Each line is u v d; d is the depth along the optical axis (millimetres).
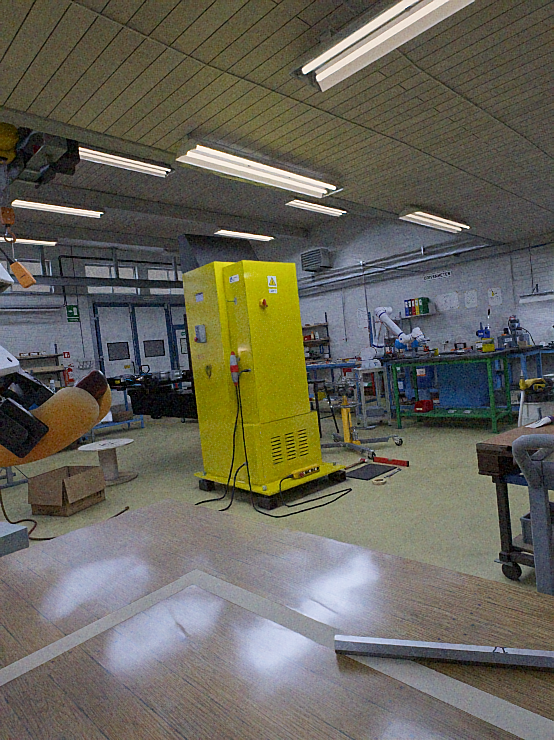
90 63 2187
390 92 2725
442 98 2859
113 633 654
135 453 6320
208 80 2418
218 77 2402
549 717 438
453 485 3587
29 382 450
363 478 3992
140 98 2516
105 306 10815
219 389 3953
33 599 780
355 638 558
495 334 8260
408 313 9071
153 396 5310
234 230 9335
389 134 3281
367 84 2615
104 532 1065
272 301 3834
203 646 603
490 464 2127
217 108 2699
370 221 9780
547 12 2170
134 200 7768
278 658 563
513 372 8114
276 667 548
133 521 1120
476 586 675
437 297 8931
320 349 10986
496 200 5263
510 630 569
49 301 9926
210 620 661
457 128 3301
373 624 611
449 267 8713
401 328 9055
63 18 1893
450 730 435
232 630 631
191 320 4181
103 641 637
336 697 491
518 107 3082
